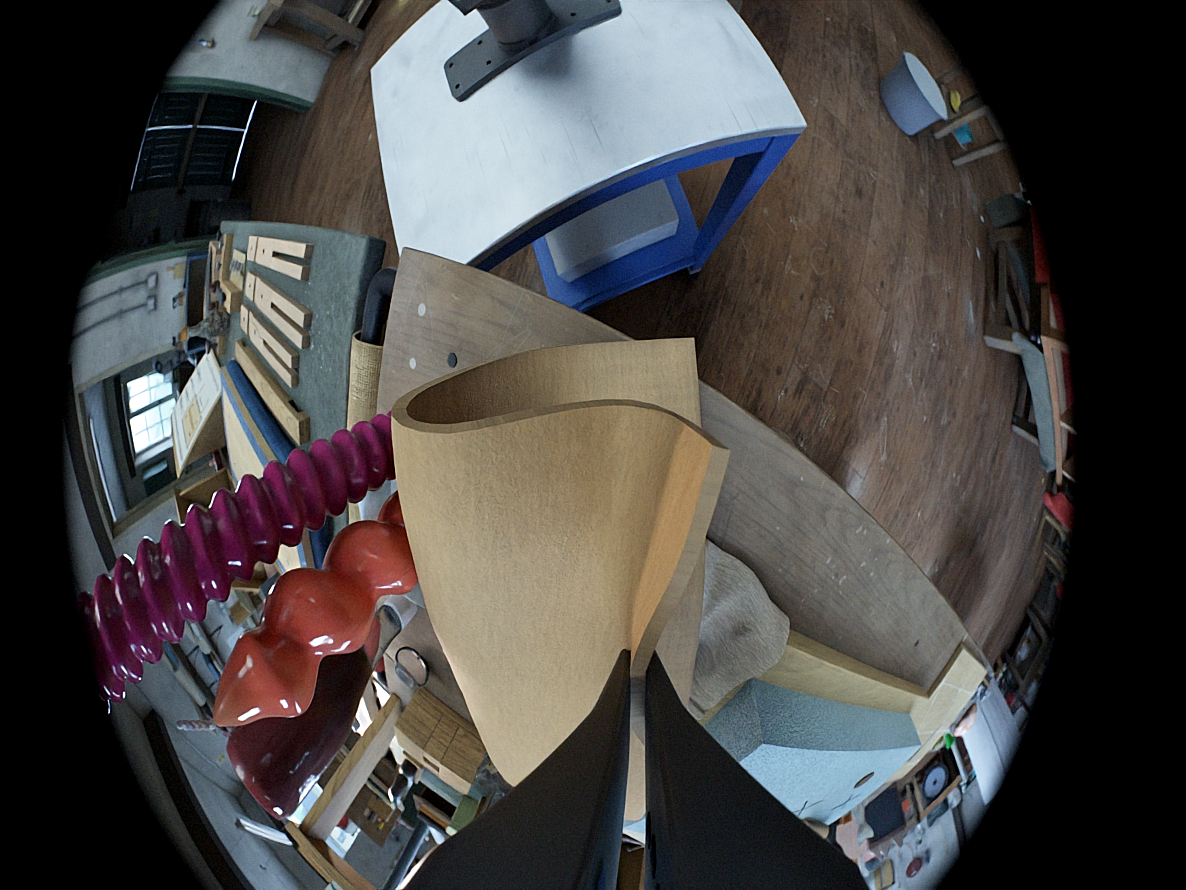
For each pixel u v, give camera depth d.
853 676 0.142
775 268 0.739
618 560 0.087
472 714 0.124
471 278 0.171
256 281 0.324
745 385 0.870
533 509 0.076
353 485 0.078
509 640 0.092
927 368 0.567
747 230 0.734
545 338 0.170
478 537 0.071
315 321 0.300
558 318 0.165
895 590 0.135
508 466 0.068
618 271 0.697
